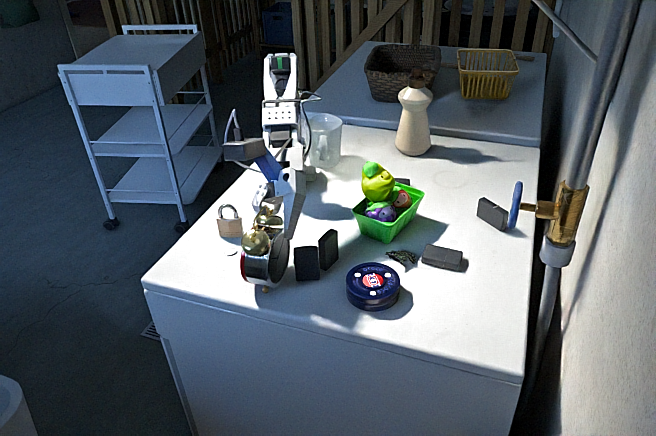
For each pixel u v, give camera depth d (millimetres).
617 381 416
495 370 618
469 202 907
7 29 3749
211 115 2748
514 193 611
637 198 454
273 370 781
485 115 1201
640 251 417
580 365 563
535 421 818
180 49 2258
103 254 2360
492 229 840
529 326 1164
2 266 2316
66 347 1910
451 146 1082
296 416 830
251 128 3410
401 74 1211
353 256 796
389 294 689
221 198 948
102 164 3075
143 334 1943
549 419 695
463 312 691
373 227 805
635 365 378
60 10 4143
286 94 795
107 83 2094
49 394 1742
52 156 3185
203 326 781
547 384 765
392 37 2207
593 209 650
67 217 2622
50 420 1659
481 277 747
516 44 2279
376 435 781
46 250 2401
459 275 752
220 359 815
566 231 612
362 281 715
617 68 503
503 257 781
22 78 3928
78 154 3194
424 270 764
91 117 3660
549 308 690
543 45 2245
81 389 1754
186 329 802
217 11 3957
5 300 2132
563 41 1695
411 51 1393
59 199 2768
